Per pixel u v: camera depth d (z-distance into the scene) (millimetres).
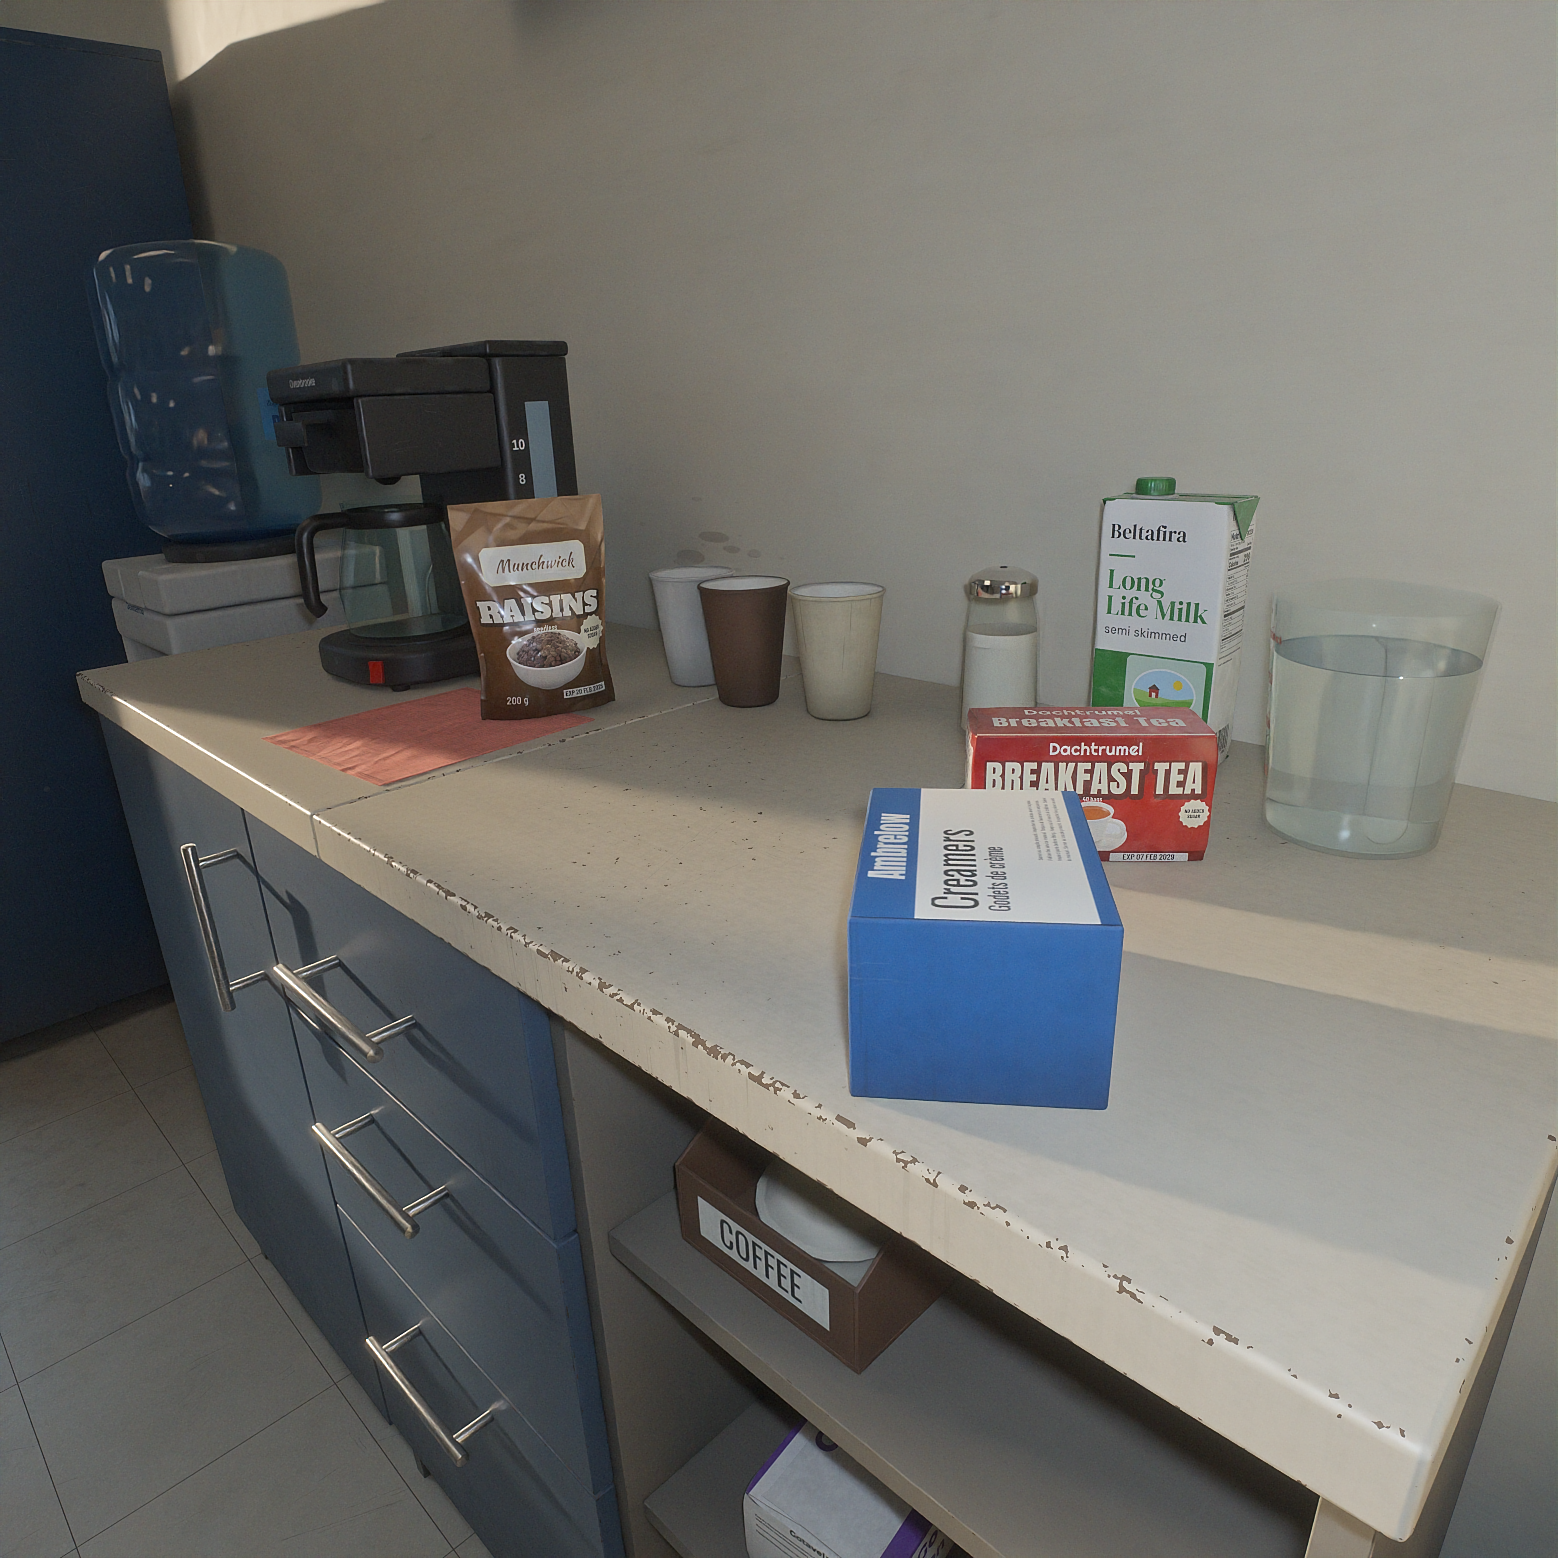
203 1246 1542
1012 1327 588
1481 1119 382
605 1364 703
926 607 1007
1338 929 523
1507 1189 347
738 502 1150
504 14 1207
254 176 1781
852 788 743
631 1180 676
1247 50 686
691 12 1011
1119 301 795
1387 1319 301
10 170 1696
